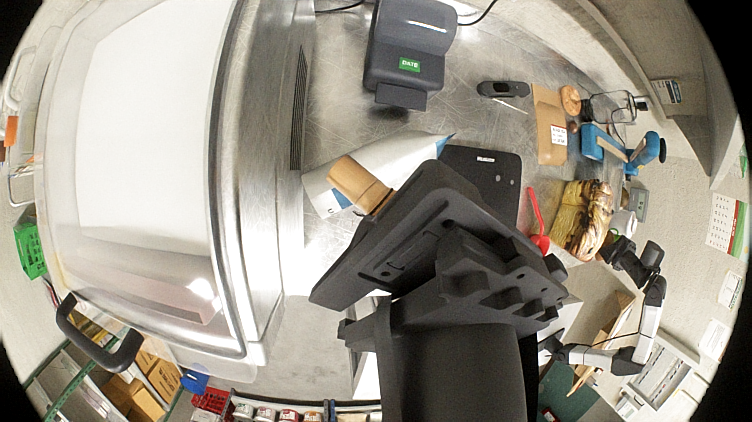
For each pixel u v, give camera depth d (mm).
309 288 391
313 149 343
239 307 120
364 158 265
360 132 347
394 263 69
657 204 518
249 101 108
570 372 1585
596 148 358
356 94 333
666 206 441
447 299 51
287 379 1473
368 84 300
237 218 111
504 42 333
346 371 1507
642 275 227
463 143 370
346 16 297
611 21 108
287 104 196
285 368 1442
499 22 276
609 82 288
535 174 403
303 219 364
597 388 627
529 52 342
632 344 506
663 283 159
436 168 56
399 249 64
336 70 320
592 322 946
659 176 487
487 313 55
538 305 58
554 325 561
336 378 1516
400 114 347
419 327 64
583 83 355
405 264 69
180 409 1159
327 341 1416
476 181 361
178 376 1194
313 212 364
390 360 55
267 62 122
